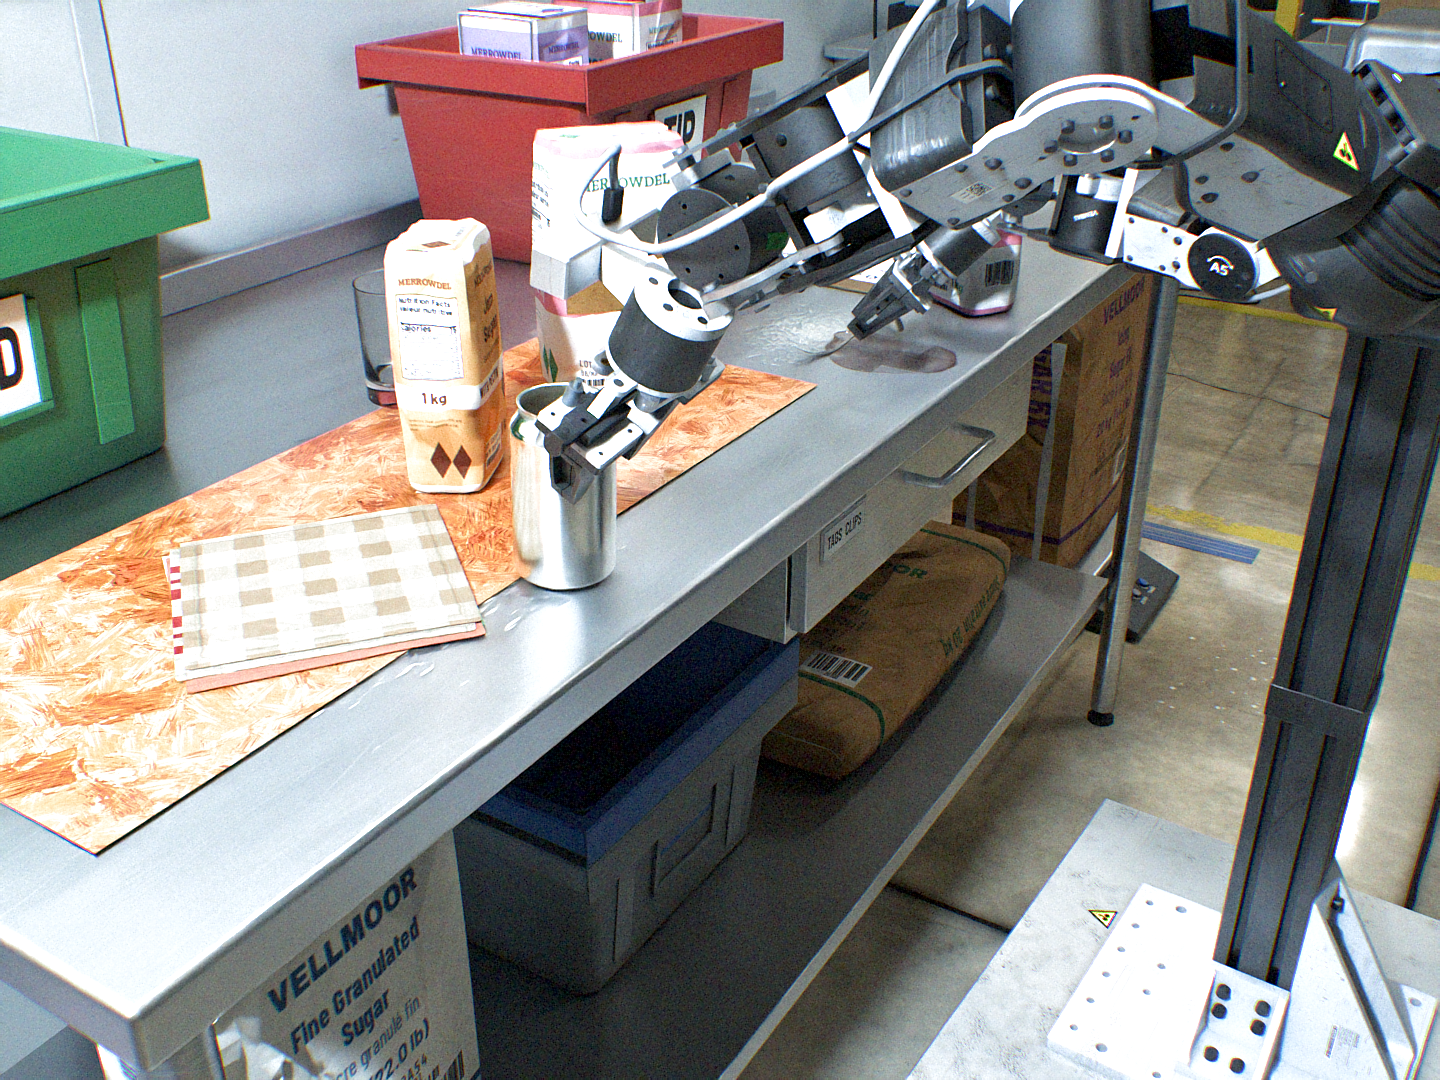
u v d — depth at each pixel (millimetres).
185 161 1011
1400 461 884
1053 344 2347
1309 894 1027
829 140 657
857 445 1112
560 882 1344
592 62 1608
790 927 1559
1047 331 1406
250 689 802
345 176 1574
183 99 1372
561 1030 1428
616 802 1331
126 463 1074
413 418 993
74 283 981
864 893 1609
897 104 616
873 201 675
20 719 775
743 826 1675
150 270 1034
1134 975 1179
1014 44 595
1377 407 870
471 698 798
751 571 977
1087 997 1158
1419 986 1181
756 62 1630
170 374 1247
